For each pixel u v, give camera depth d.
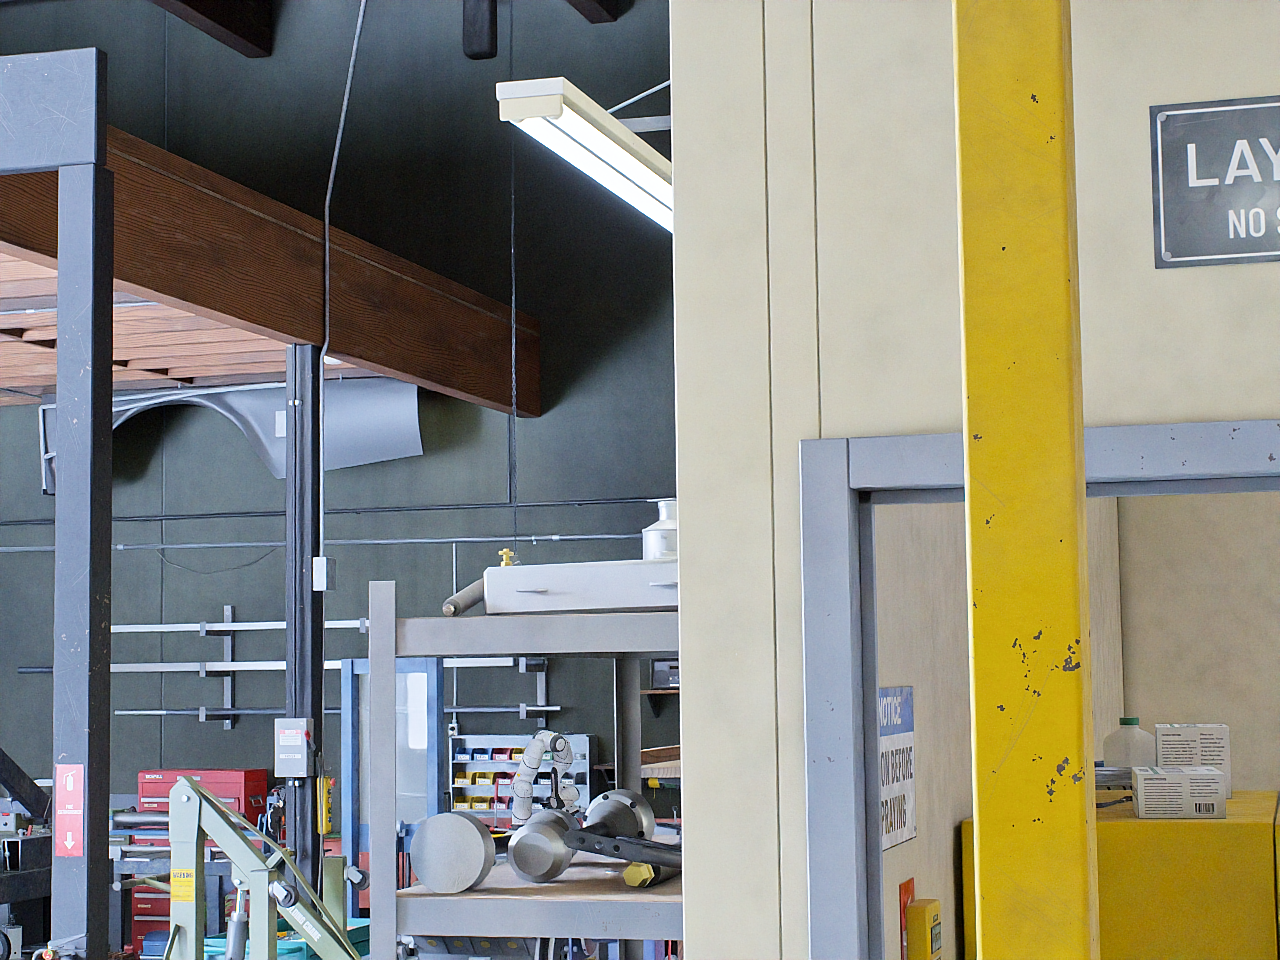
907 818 2.906
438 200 14.435
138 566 14.833
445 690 14.146
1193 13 2.160
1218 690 6.394
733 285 2.268
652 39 14.109
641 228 14.027
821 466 2.215
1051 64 1.217
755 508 2.243
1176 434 2.120
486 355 13.201
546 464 14.078
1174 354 2.138
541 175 14.247
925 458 2.186
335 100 14.702
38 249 8.510
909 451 2.191
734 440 2.255
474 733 14.067
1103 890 3.214
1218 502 6.437
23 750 14.964
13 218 8.351
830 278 2.240
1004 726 1.196
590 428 14.014
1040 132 1.216
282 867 12.662
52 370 13.437
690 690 2.247
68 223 7.609
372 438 13.687
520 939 8.682
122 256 9.121
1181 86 2.157
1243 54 2.143
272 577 14.550
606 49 14.191
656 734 13.731
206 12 13.982
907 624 2.974
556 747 12.887
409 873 12.053
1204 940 3.169
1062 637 1.191
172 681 14.693
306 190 14.708
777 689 2.222
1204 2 2.157
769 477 2.241
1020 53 1.223
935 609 3.206
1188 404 2.131
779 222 2.260
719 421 2.261
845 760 2.184
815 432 2.232
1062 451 1.199
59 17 15.348
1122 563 6.499
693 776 2.238
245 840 8.241
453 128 14.446
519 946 8.713
